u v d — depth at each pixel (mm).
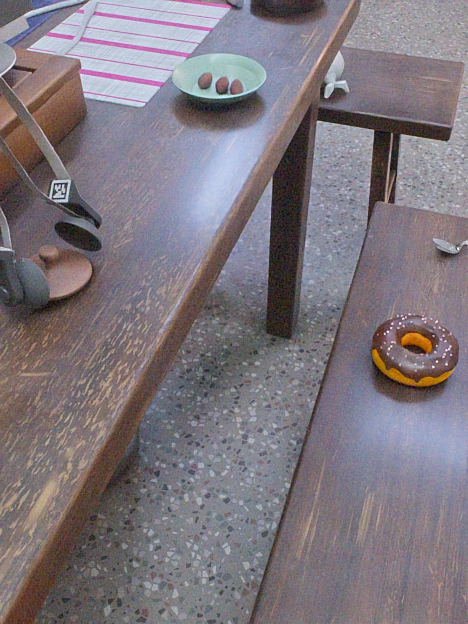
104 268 514
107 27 833
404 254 928
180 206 570
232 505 1137
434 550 625
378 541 632
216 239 540
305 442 712
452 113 1204
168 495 1151
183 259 521
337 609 588
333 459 696
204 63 728
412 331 780
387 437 714
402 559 619
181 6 879
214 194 582
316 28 831
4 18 346
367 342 811
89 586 1041
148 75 739
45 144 472
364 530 640
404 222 979
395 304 858
